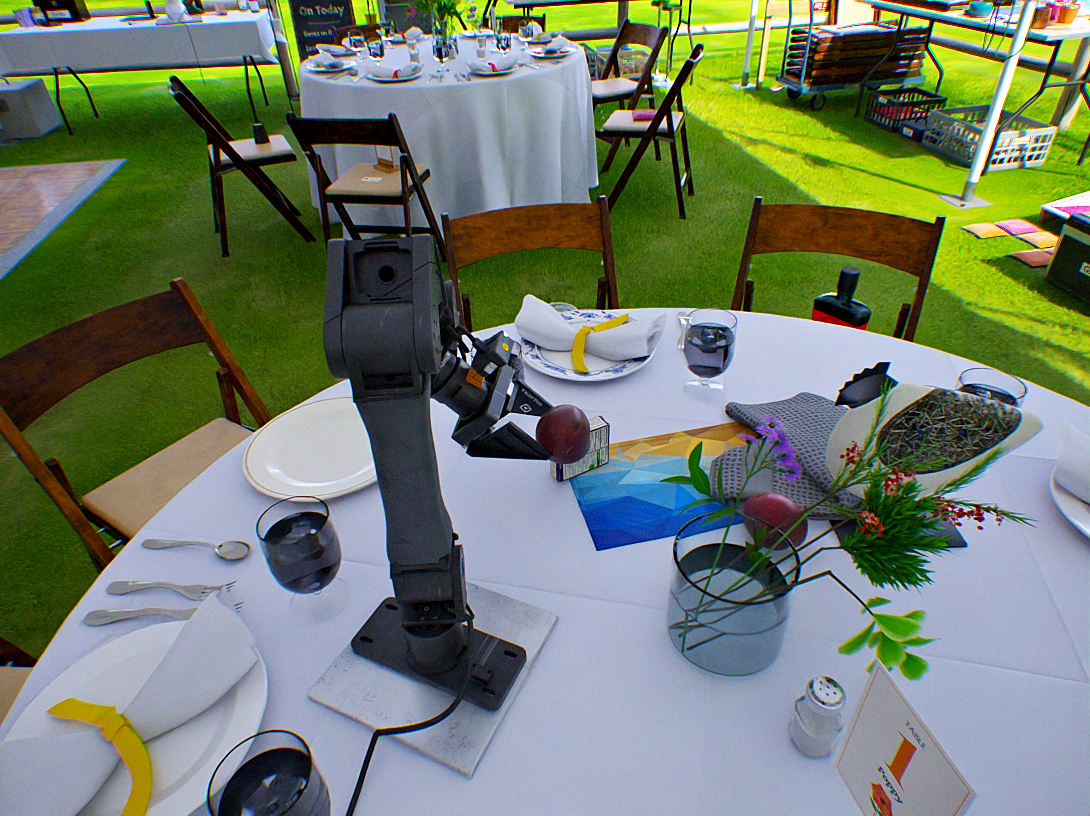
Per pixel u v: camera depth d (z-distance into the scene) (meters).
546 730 0.716
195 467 1.545
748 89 6.180
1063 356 2.592
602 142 5.091
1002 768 0.672
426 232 3.366
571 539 0.927
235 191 4.505
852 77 5.434
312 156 2.990
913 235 1.737
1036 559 0.872
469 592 0.850
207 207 4.280
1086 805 0.644
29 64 5.386
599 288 1.952
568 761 0.690
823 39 5.233
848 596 0.837
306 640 0.816
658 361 1.271
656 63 6.698
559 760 0.691
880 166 4.412
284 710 0.746
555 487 1.010
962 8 4.421
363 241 0.607
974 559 0.875
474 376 0.855
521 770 0.685
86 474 2.274
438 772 0.687
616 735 0.710
